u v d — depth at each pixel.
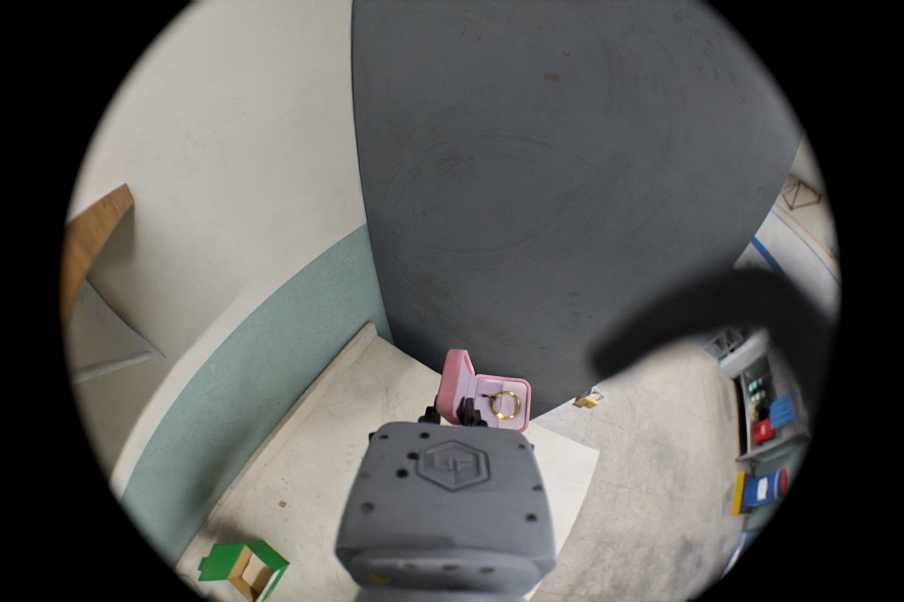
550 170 0.166
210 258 0.146
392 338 0.631
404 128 0.203
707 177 0.085
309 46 0.110
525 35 0.092
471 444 0.115
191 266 0.127
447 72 0.142
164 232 0.089
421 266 0.347
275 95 0.123
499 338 0.364
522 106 0.139
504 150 0.175
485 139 0.176
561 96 0.118
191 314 0.138
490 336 0.373
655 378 1.368
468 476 0.088
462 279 0.318
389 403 0.418
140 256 0.070
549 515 0.061
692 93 0.054
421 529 0.055
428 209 0.267
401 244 0.337
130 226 0.052
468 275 0.307
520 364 0.382
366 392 0.427
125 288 0.059
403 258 0.358
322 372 0.394
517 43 0.100
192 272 0.130
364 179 0.284
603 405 1.251
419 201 0.265
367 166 0.265
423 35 0.119
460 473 0.090
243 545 0.117
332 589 0.137
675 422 1.089
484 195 0.217
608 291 0.207
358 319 0.449
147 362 0.084
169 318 0.112
